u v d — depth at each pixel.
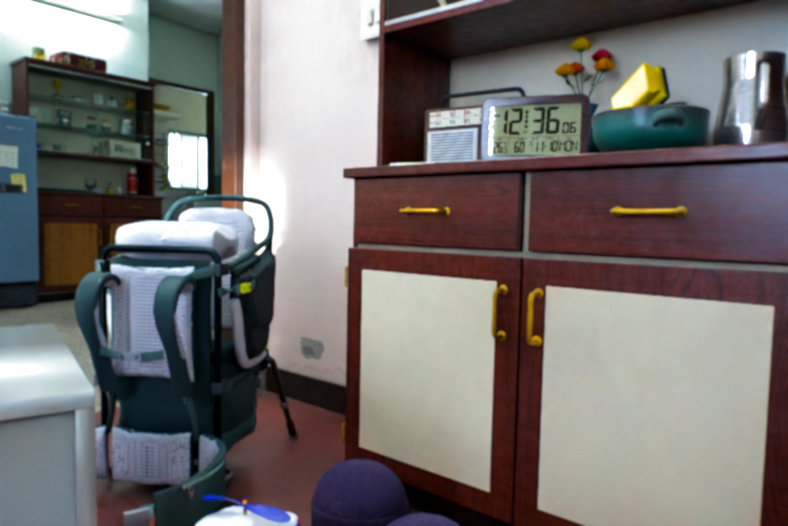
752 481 0.886
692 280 0.929
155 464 1.377
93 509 0.544
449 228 1.218
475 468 1.198
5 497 0.512
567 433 1.070
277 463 1.596
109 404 1.397
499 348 1.154
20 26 4.564
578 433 1.056
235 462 1.597
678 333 0.944
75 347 2.957
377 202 1.341
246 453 1.660
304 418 1.965
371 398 1.374
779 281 0.855
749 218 0.876
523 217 1.165
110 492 1.408
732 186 0.889
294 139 2.131
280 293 2.214
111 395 1.395
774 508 0.870
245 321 1.464
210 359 1.455
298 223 2.134
